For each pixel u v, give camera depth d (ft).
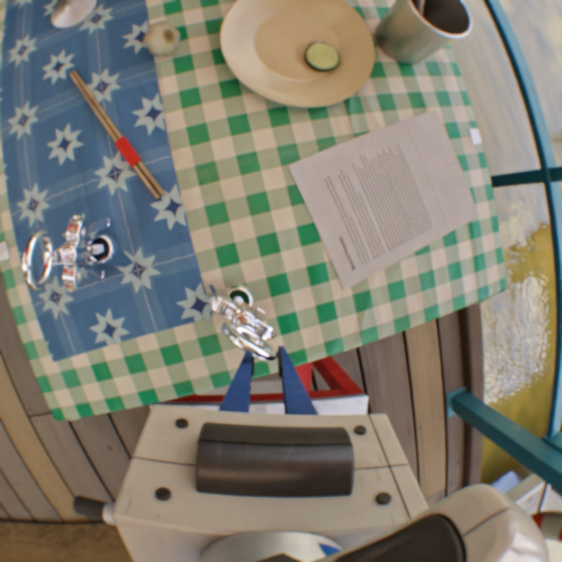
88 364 1.350
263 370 1.482
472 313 4.258
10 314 3.409
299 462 0.396
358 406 2.066
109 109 1.239
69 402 1.348
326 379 2.542
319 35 1.336
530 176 2.688
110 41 1.195
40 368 1.308
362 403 2.069
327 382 2.515
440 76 1.473
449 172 1.527
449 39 1.105
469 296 1.625
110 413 3.766
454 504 0.189
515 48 2.267
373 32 1.392
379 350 4.250
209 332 1.426
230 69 1.312
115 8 1.171
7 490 3.565
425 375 4.420
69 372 1.337
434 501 4.844
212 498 0.369
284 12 1.295
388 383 4.334
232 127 1.346
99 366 1.360
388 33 1.275
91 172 1.260
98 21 1.166
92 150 1.249
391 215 1.497
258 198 1.400
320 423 0.534
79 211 1.269
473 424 4.038
